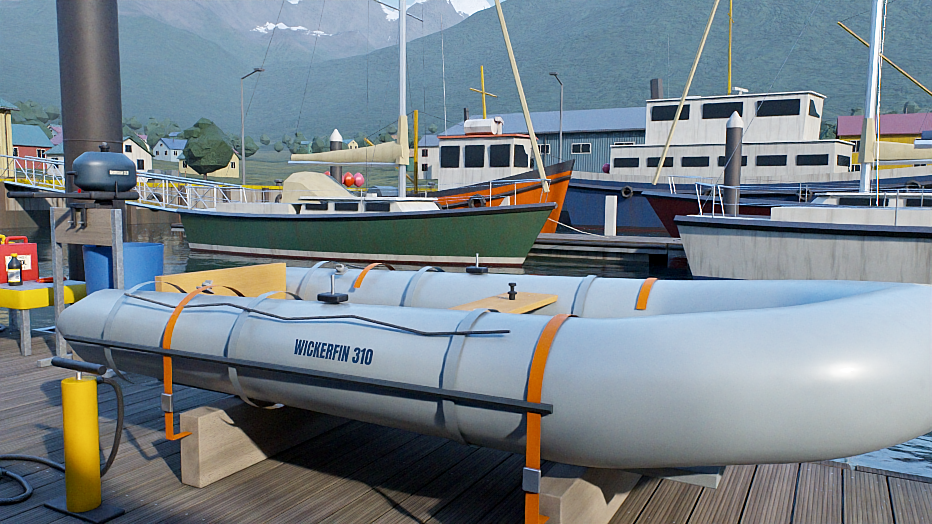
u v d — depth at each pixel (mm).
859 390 1641
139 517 2283
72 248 5370
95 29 5239
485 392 1847
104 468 2499
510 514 2327
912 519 2334
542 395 1770
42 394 3653
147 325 2520
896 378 1659
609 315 2757
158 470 2668
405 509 2356
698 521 2295
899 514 2370
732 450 1707
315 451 2878
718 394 1671
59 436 3034
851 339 1684
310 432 3017
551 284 2958
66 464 2275
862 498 2491
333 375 2059
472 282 3126
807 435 1664
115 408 3428
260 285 3412
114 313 2564
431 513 2328
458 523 2259
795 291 2351
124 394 3665
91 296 2772
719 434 1685
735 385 1666
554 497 1860
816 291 2277
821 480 2644
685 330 1766
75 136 5268
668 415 1688
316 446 2936
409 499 2434
